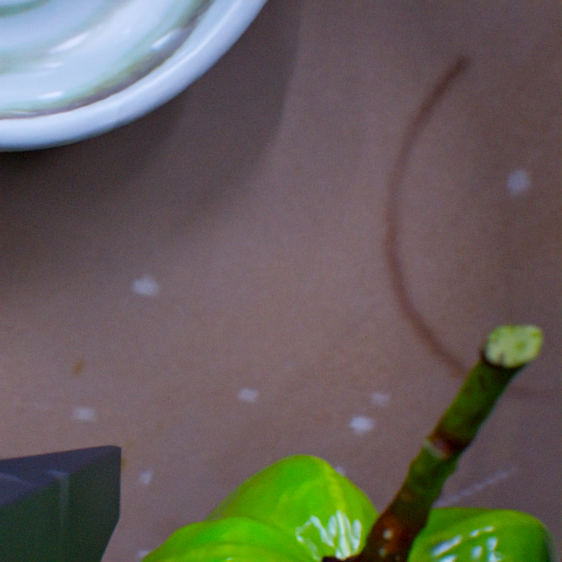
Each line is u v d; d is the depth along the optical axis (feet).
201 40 0.356
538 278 0.492
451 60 0.452
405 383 0.498
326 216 0.465
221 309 0.470
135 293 0.461
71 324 0.461
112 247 0.453
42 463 0.241
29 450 0.476
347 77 0.447
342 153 0.457
